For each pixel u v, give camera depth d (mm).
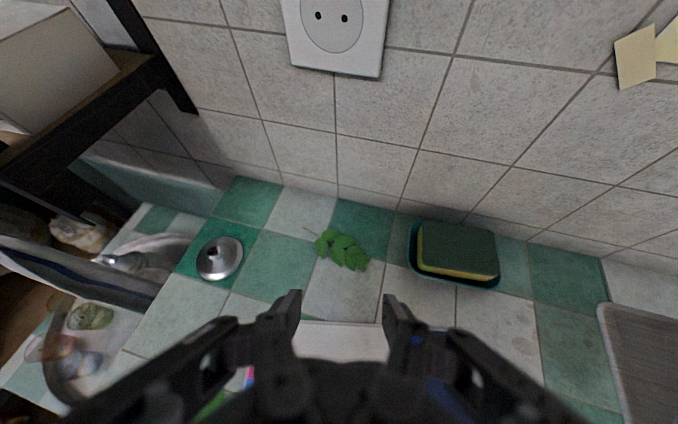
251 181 428
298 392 58
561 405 67
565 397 263
